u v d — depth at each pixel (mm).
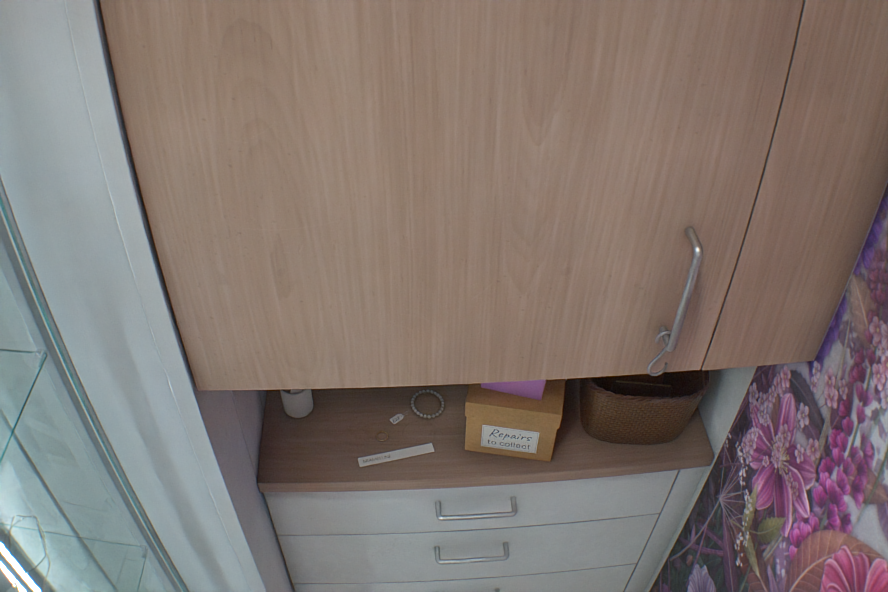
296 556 1366
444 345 823
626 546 1415
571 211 715
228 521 1024
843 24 588
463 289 772
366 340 812
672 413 1169
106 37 580
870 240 747
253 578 1143
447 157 670
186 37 578
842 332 814
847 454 793
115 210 672
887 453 707
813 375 885
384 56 603
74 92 593
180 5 559
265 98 621
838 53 608
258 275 746
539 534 1353
